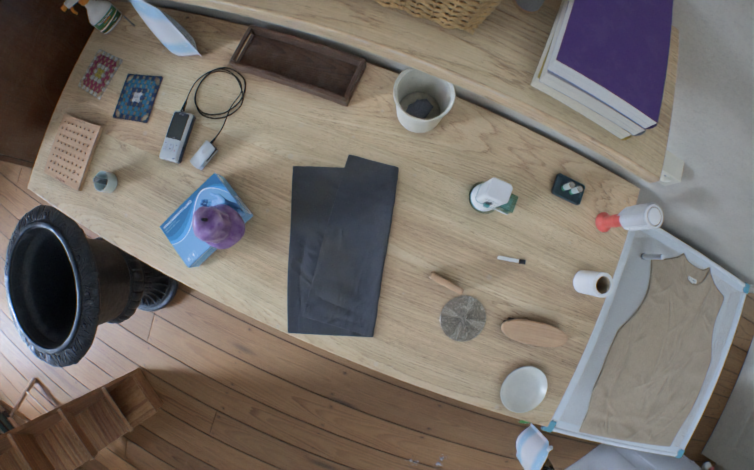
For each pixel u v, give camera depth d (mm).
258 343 1652
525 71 369
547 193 907
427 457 1638
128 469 1630
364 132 911
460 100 913
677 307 1051
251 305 900
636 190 908
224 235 775
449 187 907
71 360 921
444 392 895
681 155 671
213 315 1655
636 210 724
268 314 899
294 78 908
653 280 1052
